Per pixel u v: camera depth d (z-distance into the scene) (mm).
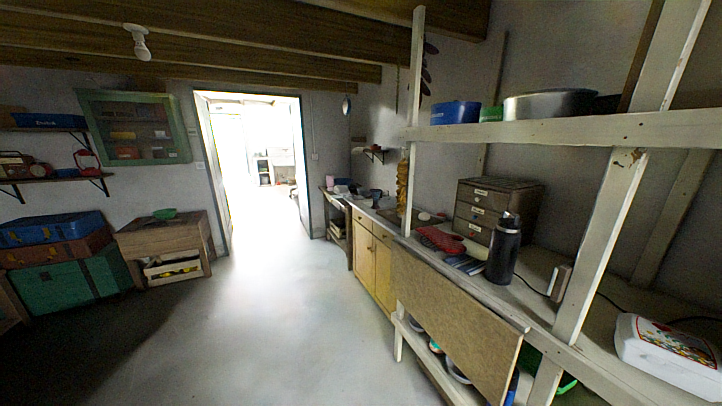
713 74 371
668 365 479
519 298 749
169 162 2120
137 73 1878
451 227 1338
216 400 1286
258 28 1238
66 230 1793
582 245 525
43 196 2038
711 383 444
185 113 2293
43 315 1901
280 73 1843
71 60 1710
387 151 2256
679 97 403
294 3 1274
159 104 1981
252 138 6769
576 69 904
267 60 1765
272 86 2326
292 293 2165
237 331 1743
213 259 2748
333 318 1866
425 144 1762
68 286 1863
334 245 3123
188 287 2254
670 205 720
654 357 492
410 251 1105
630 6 759
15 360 1517
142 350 1588
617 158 455
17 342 1650
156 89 1989
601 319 663
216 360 1516
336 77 2017
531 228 1088
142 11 1040
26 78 1812
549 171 1036
